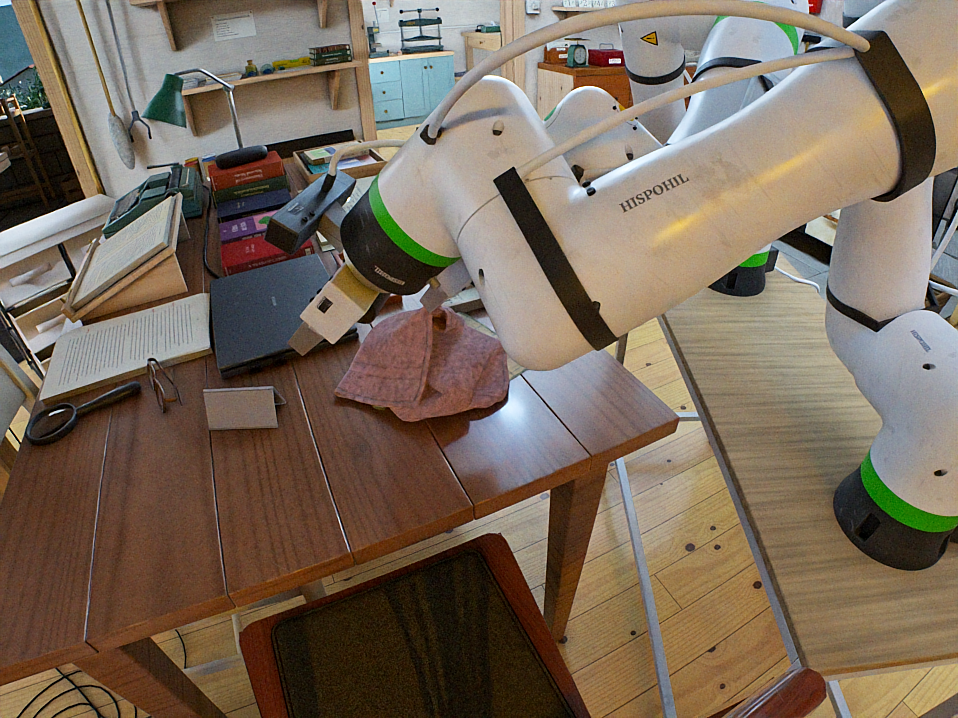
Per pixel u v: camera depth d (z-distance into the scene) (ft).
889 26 0.835
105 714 3.269
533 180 1.142
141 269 3.072
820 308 3.302
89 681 3.456
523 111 1.224
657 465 5.212
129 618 1.543
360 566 4.400
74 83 6.990
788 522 1.982
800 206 0.977
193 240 4.112
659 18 2.318
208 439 2.244
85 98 7.172
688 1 0.623
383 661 2.344
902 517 1.675
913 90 0.805
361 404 2.416
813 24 0.693
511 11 9.415
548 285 1.080
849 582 1.731
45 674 3.471
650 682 3.488
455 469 2.085
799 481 2.148
